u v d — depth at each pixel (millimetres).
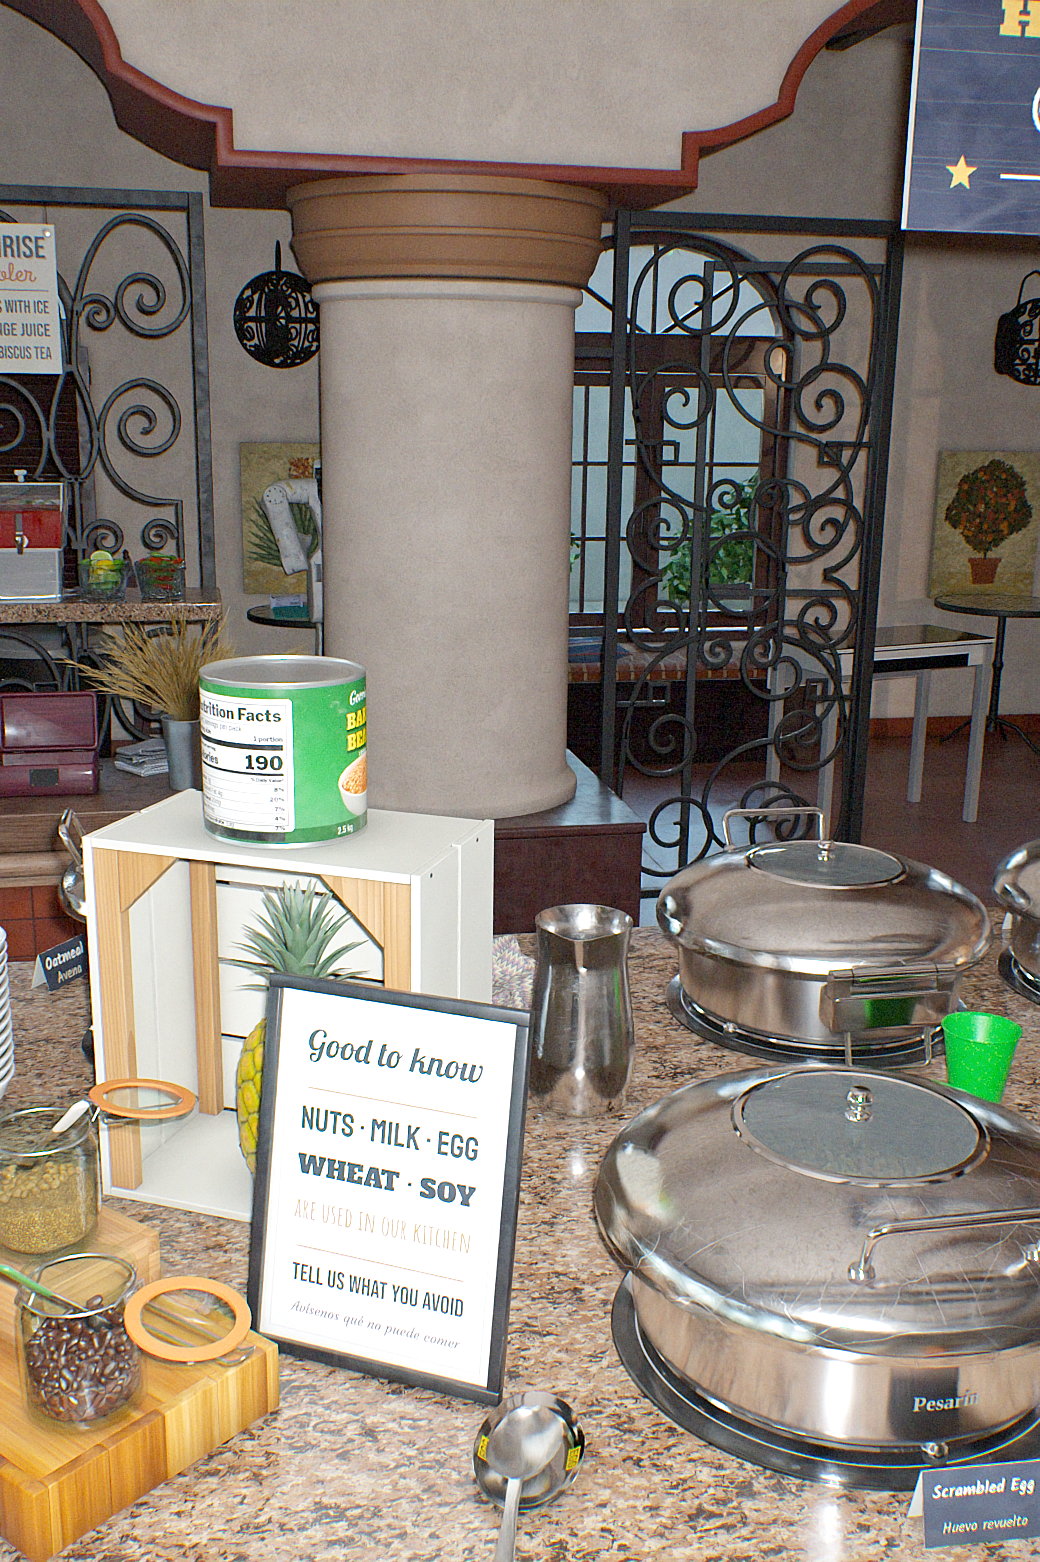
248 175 4026
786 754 7425
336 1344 1251
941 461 7630
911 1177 1166
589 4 3986
